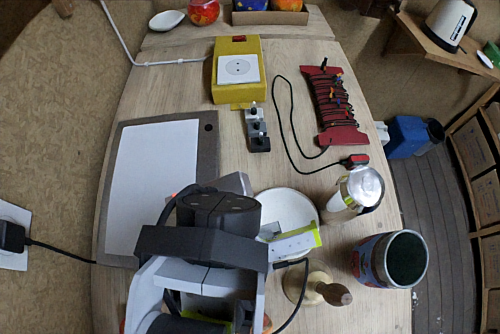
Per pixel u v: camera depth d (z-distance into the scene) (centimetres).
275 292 31.5
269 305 30.7
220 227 12.4
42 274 20.1
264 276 11.6
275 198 35.7
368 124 44.0
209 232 11.7
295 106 45.6
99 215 36.1
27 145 20.5
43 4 17.6
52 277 22.0
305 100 46.3
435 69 89.7
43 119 23.6
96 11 32.3
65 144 29.2
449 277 103.9
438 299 98.6
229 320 14.1
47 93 23.9
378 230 35.1
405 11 62.0
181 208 13.6
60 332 19.2
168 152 38.8
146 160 38.2
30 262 18.4
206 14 53.0
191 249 11.0
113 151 39.1
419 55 83.0
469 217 120.1
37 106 22.0
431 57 51.8
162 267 12.5
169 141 39.7
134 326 8.7
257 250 12.3
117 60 44.7
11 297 12.9
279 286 31.9
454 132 137.4
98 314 28.4
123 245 31.9
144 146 39.4
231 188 20.3
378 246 23.8
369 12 59.2
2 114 15.4
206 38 56.6
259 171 39.7
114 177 36.8
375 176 26.1
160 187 36.1
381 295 30.4
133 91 48.2
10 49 14.3
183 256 10.7
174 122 41.5
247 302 14.6
